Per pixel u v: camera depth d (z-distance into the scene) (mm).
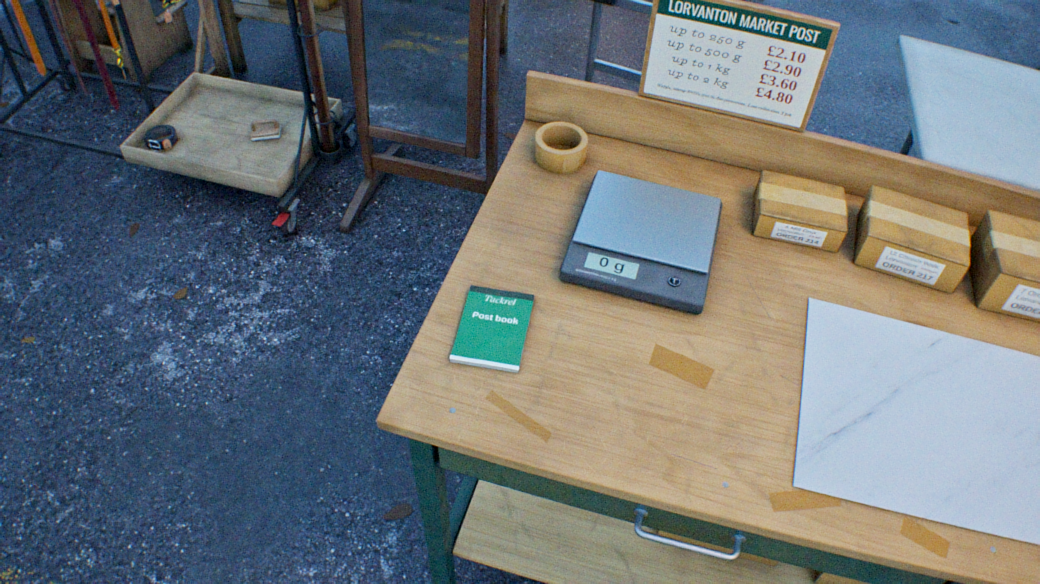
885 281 1323
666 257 1280
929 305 1290
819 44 1274
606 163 1496
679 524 1133
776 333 1237
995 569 974
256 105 2730
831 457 1085
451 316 1235
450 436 1092
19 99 2769
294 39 2221
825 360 1200
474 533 1597
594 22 2327
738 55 1338
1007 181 1704
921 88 1923
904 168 1390
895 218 1314
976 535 1008
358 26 2121
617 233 1312
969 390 1169
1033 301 1239
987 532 1007
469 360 1169
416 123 2298
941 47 2079
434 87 2197
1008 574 968
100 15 3064
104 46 2941
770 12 1261
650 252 1286
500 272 1300
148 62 3013
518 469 1088
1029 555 986
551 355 1192
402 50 2145
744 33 1304
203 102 2737
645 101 1461
